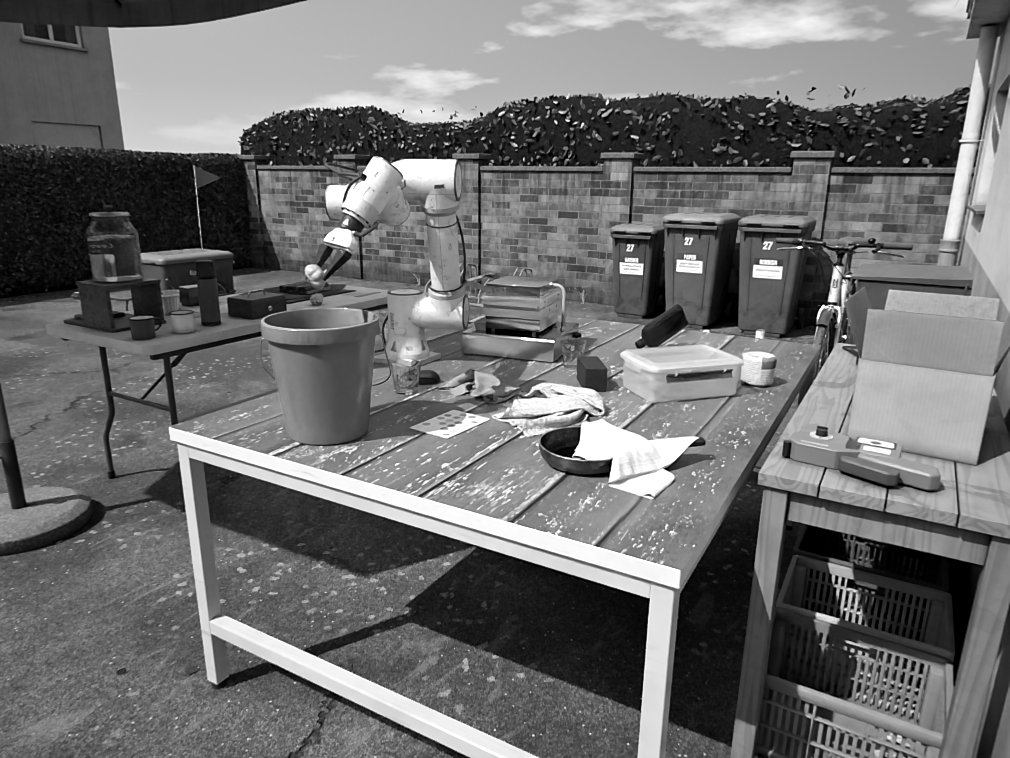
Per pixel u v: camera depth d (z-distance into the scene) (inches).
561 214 307.88
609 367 89.16
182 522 109.81
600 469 55.61
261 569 96.99
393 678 76.23
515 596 91.48
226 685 74.82
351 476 55.78
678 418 70.37
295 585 93.31
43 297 306.08
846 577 76.16
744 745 59.38
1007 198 107.82
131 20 131.86
